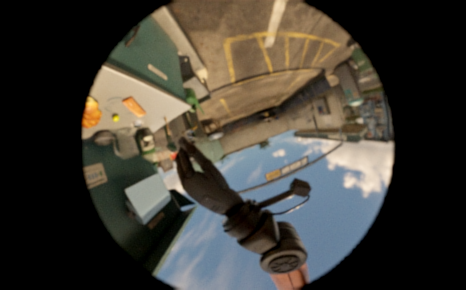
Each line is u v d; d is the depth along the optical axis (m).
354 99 1.304
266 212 0.097
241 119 6.900
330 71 1.651
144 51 0.131
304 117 4.413
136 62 0.114
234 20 0.410
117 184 0.198
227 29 0.513
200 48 0.673
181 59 0.619
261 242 0.066
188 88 0.826
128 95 0.142
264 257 0.055
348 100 1.559
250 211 0.092
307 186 0.083
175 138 0.911
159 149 5.009
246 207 0.093
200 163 0.106
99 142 0.127
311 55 1.029
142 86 0.158
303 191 0.084
